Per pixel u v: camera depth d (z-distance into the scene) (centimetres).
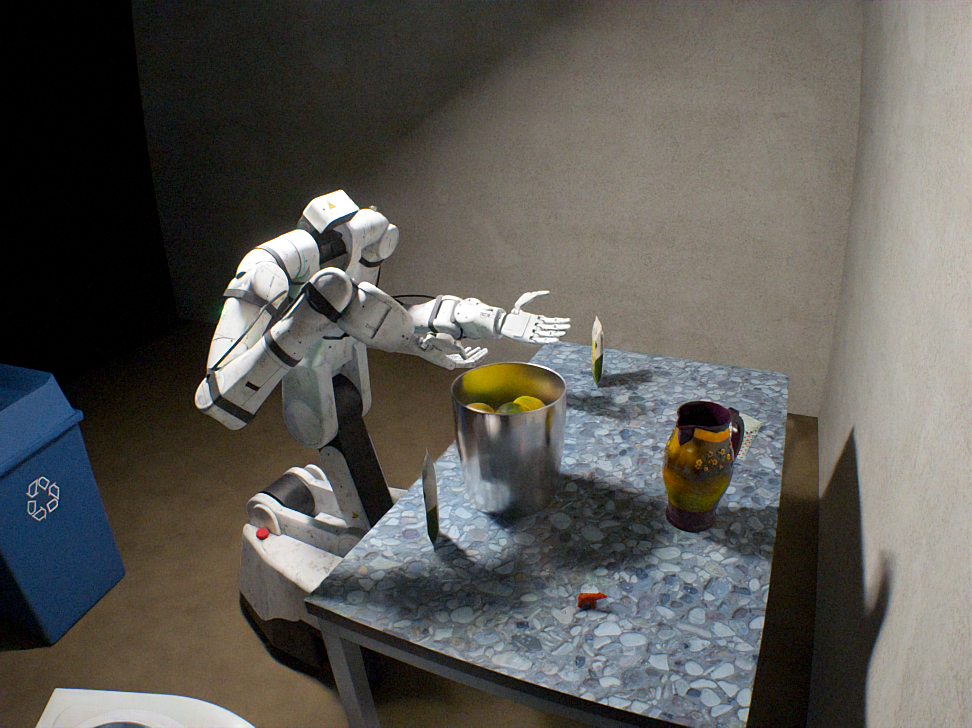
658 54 272.7
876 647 107.7
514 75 304.5
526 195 327.7
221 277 446.4
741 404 167.9
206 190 420.5
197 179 420.3
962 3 92.0
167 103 405.9
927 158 122.2
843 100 246.2
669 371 188.1
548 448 124.2
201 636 196.1
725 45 258.7
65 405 190.5
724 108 270.3
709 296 308.0
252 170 396.5
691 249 302.9
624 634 100.7
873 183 200.5
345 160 364.5
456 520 130.6
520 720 167.1
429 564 118.8
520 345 364.5
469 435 123.5
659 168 294.0
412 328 121.4
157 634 195.5
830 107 249.9
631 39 274.8
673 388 178.3
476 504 132.7
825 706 137.7
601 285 330.0
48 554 184.4
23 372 190.4
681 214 298.3
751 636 97.3
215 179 413.1
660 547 119.6
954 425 89.3
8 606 185.0
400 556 121.1
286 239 139.3
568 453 151.4
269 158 387.0
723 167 281.2
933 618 80.1
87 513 201.5
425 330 172.4
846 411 212.7
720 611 103.2
